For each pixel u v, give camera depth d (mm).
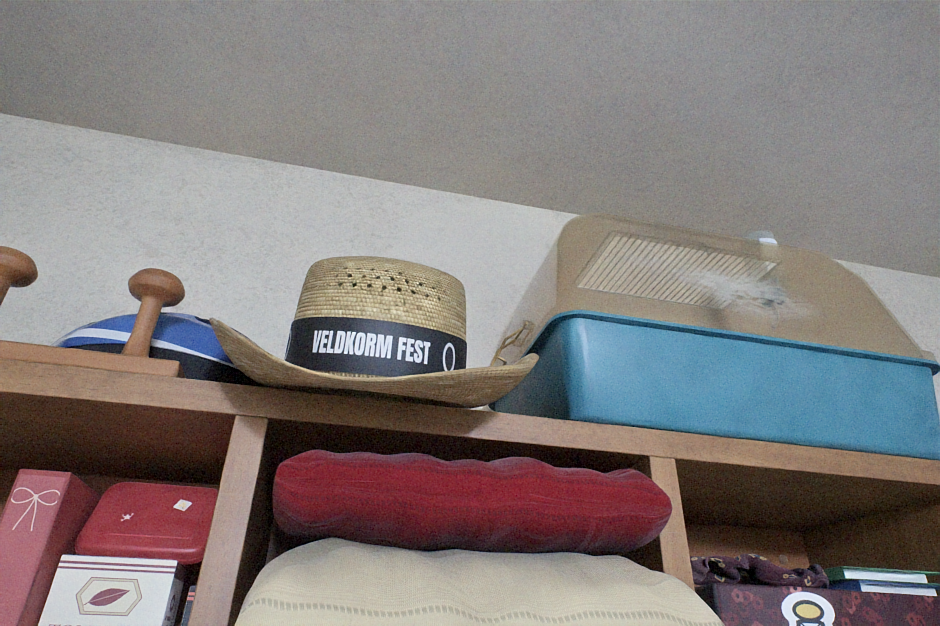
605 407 575
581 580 419
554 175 985
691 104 853
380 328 478
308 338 495
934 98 834
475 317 919
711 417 596
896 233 1092
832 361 655
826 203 1027
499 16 745
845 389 645
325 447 576
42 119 911
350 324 480
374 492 439
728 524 836
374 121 896
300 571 378
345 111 881
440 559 442
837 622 560
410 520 441
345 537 453
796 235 1105
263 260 883
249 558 511
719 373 618
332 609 359
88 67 827
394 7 738
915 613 588
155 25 768
